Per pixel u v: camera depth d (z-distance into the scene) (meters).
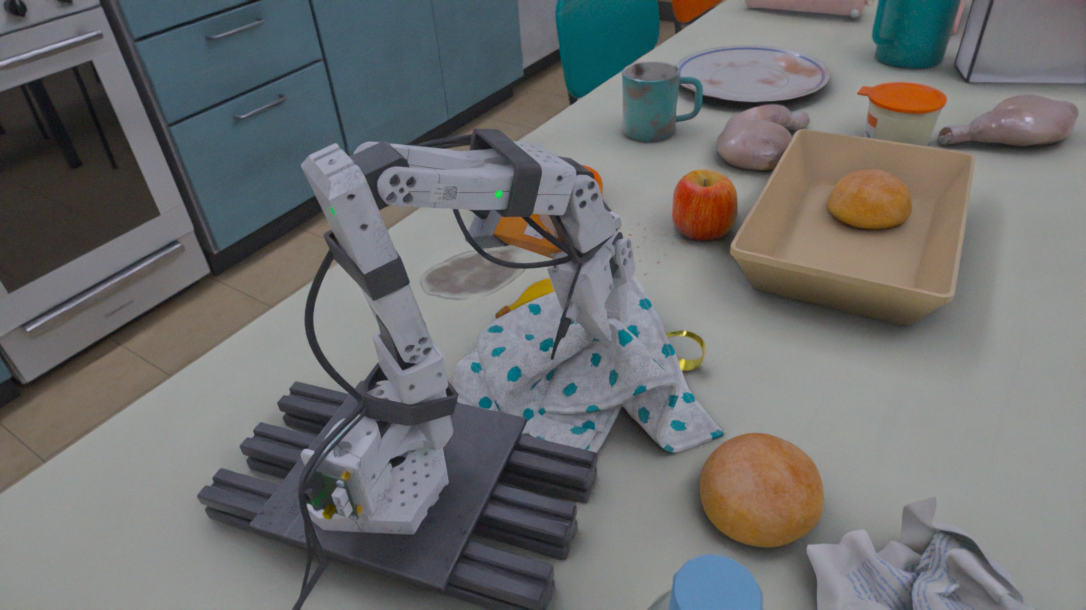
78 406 1.787
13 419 1.765
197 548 0.557
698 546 0.529
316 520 0.518
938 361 0.662
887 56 1.216
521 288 0.793
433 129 2.805
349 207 0.396
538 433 0.609
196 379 0.711
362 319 0.769
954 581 0.447
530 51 3.121
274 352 0.736
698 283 0.779
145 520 0.581
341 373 0.704
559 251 0.544
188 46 1.839
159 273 1.997
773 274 0.722
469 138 0.487
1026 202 0.861
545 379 0.651
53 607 0.525
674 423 0.619
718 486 0.521
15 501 0.605
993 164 0.937
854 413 0.620
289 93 2.132
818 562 0.486
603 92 1.211
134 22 1.713
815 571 0.487
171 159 1.941
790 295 0.740
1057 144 0.968
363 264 0.420
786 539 0.505
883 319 0.705
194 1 1.815
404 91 2.517
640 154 1.025
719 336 0.709
